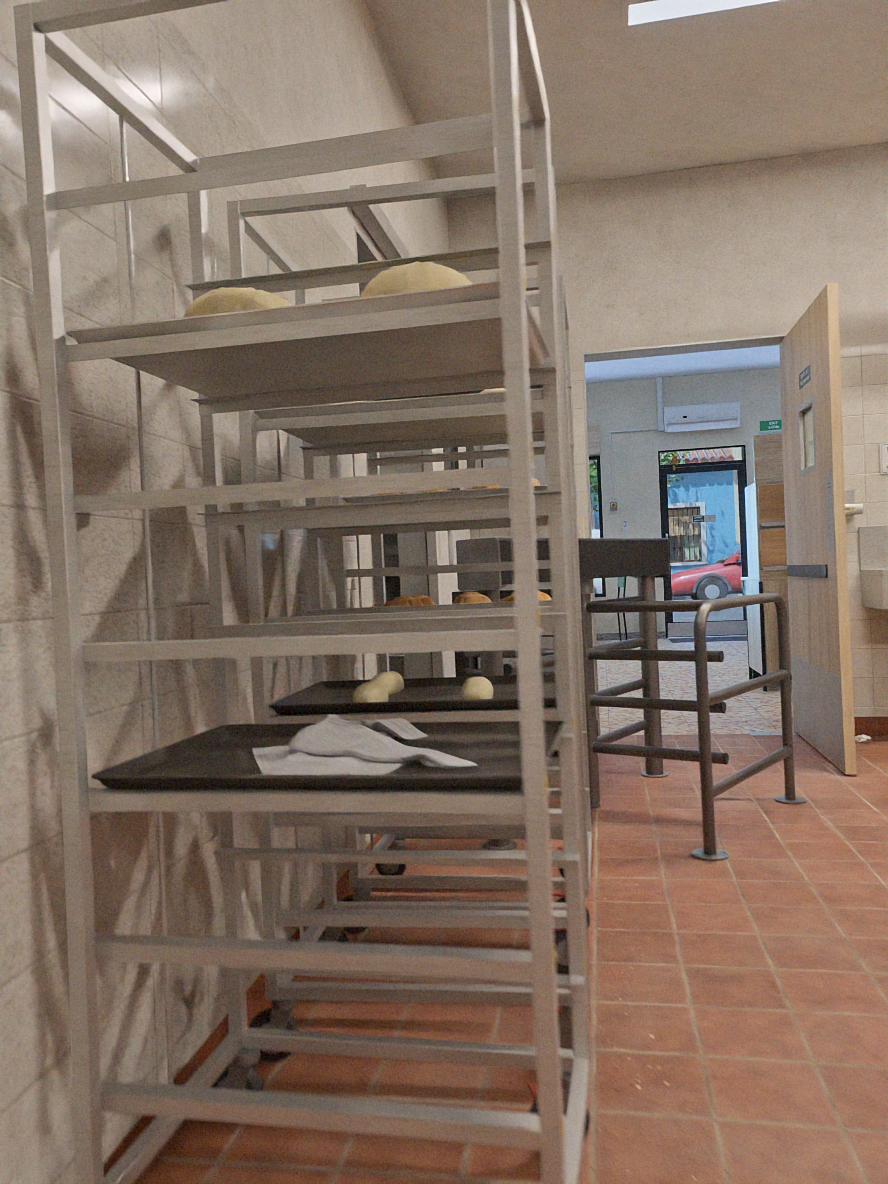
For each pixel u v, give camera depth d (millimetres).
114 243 1509
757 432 11311
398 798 1122
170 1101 1198
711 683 7103
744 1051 1782
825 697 4215
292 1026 1811
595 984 2084
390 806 1125
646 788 3867
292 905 2195
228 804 1172
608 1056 1781
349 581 2806
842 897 2554
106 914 1399
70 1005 1199
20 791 1208
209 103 1921
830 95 4214
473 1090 1686
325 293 2689
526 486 1054
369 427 1960
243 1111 1177
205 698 1767
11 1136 1173
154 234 1649
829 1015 1909
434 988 1762
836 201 4765
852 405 4772
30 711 1235
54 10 1167
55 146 1359
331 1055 1831
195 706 1723
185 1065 1633
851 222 4755
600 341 4986
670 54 3802
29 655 1238
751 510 6722
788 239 4809
